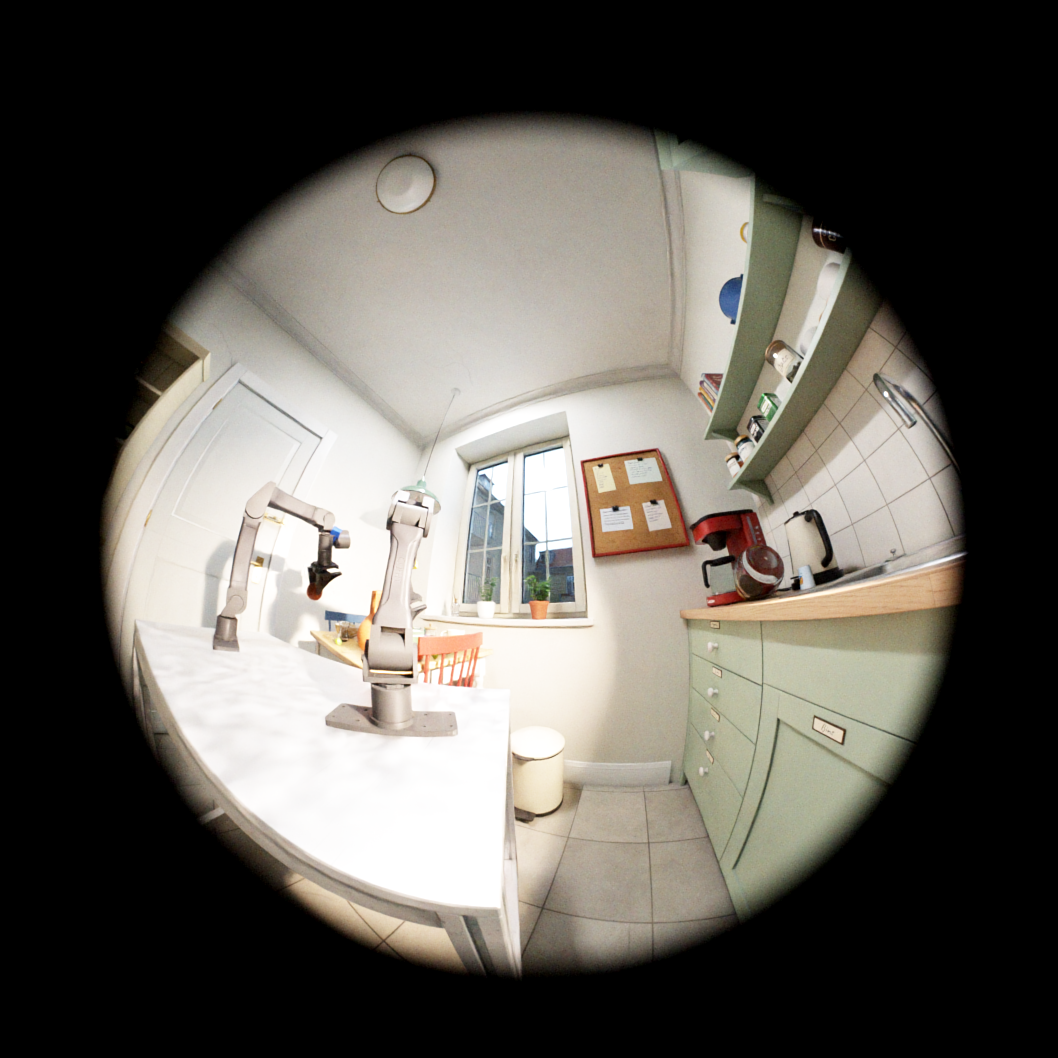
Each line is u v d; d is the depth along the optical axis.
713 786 0.245
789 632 0.190
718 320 0.478
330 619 0.890
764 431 0.449
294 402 0.701
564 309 0.870
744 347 0.364
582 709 0.787
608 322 0.924
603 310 0.846
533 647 0.970
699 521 0.621
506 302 0.822
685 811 0.292
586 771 0.641
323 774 0.065
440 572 1.491
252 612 0.500
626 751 0.637
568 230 0.365
